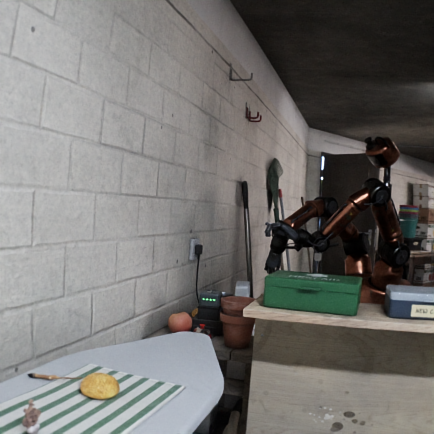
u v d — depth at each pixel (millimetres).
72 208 1074
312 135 5580
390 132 5314
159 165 1533
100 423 675
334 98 3998
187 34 1670
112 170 1243
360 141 6209
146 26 1348
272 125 3322
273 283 1108
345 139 5993
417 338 1106
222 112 2155
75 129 1058
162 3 1436
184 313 1537
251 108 2690
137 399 788
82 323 1139
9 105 828
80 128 1078
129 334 1395
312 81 3526
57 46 949
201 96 1869
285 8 2197
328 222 1784
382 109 4200
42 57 905
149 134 1443
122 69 1241
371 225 5130
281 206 3685
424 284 6871
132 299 1405
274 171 3440
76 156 1073
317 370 1185
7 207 853
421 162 7367
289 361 1208
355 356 1155
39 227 957
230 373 2632
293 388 1204
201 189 1948
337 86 3593
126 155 1312
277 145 3552
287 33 2552
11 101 832
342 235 2180
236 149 2430
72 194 1070
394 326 985
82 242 1125
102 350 1063
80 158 1090
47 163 968
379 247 1952
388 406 1127
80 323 1130
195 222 1905
